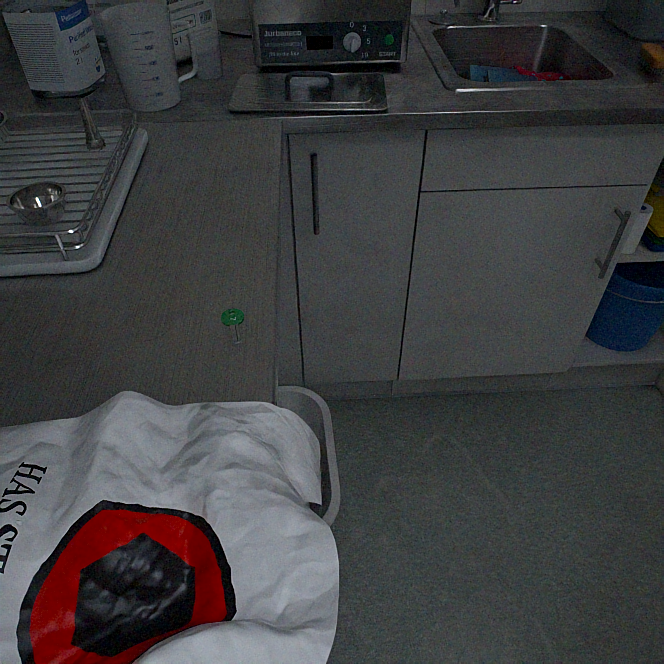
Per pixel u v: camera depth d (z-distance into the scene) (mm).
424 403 1611
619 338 1486
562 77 1213
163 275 617
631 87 1001
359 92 971
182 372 512
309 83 1004
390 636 1162
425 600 1214
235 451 426
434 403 1610
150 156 825
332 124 933
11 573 345
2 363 523
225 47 1189
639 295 1361
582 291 1283
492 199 1097
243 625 297
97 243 657
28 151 835
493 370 1468
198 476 405
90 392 496
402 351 1398
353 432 1540
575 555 1281
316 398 1287
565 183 1079
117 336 548
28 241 662
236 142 854
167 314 570
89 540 362
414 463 1466
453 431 1538
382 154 1018
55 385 502
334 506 1090
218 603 349
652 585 1228
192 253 646
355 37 1018
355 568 1267
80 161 809
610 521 1340
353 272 1211
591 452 1482
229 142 855
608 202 1114
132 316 569
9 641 323
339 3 986
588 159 1045
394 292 1258
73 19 914
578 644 1144
